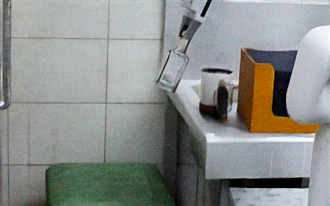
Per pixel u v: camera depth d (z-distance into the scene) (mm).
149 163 2602
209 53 2516
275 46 2541
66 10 2442
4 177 2543
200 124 1972
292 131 2002
